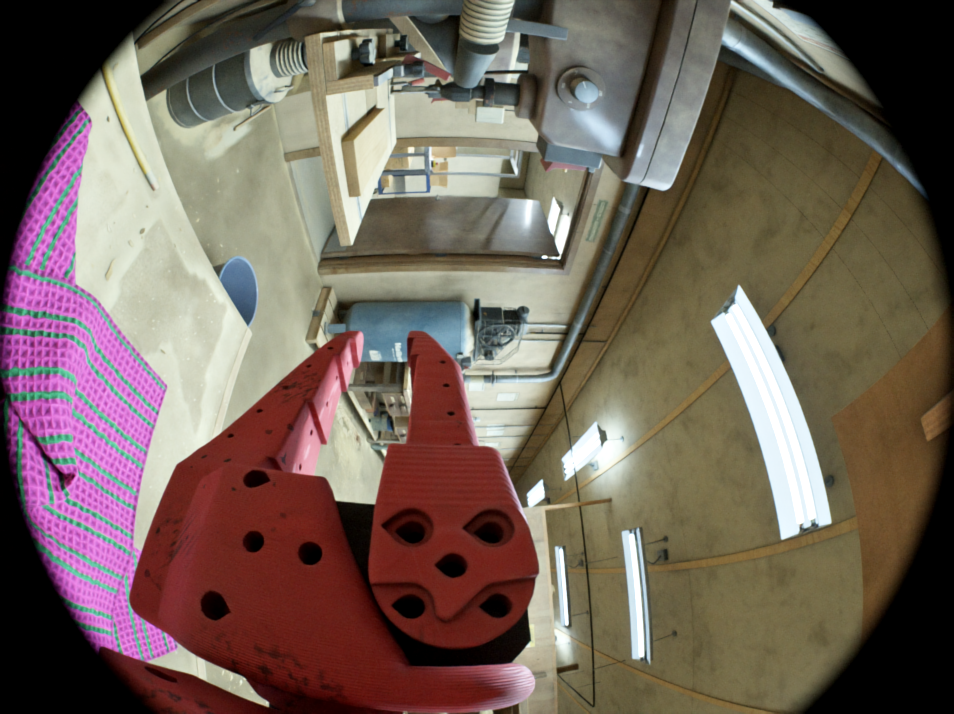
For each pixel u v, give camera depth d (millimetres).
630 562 2254
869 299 680
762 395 1177
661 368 2588
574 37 312
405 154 3449
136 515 151
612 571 3075
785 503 939
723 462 1748
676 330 2361
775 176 1125
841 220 754
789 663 627
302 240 2183
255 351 1638
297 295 2192
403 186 5716
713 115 1413
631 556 2271
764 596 1073
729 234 1641
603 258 2458
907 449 84
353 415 3699
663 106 369
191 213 947
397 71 316
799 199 1002
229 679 715
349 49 257
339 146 350
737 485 1578
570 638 3876
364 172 424
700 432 2032
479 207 3105
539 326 3338
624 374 3264
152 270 189
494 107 850
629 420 3130
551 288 2896
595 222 2297
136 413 172
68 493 68
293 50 642
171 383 227
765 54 395
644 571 2073
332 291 2678
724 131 1413
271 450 56
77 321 97
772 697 569
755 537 1315
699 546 1825
